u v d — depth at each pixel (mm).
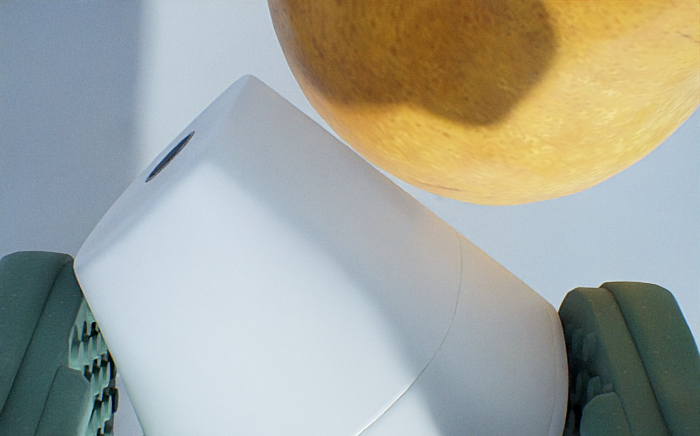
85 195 178
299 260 99
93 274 104
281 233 99
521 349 108
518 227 212
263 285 99
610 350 107
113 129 178
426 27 138
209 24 183
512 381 104
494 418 102
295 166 105
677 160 226
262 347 100
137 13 178
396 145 152
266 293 99
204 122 111
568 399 119
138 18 178
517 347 108
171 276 100
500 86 139
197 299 100
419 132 148
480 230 209
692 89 149
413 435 100
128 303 102
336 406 100
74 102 175
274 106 113
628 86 134
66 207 177
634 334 108
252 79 115
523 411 103
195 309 100
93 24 175
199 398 103
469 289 110
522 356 107
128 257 101
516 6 128
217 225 98
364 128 153
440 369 101
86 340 110
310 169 107
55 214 176
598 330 110
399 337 101
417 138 149
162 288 100
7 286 109
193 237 99
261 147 104
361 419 100
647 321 110
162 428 107
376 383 100
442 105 143
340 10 143
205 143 100
